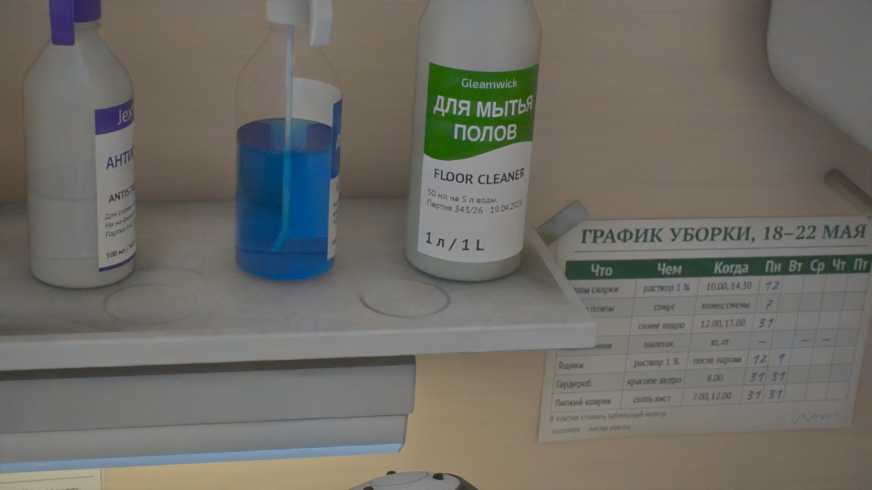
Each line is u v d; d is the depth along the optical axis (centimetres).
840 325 138.3
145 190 120.3
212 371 102.5
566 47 122.7
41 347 97.7
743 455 141.9
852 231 134.7
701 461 141.2
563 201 128.0
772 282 135.0
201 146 119.8
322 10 99.7
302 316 103.4
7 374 100.0
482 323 104.1
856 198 126.8
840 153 131.5
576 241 129.6
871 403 142.5
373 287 108.3
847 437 143.5
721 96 127.1
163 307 103.3
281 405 104.3
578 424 136.7
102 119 100.7
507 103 105.0
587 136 126.1
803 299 136.4
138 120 118.0
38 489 128.5
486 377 133.1
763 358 138.0
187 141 119.5
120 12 114.5
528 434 136.3
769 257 134.0
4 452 102.1
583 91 124.5
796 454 143.0
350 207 121.9
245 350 100.7
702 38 124.8
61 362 98.4
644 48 124.1
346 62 119.5
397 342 102.7
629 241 130.6
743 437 141.1
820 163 131.5
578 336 105.3
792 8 116.2
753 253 133.5
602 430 137.5
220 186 121.4
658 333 134.8
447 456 135.5
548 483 138.7
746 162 130.0
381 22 118.9
